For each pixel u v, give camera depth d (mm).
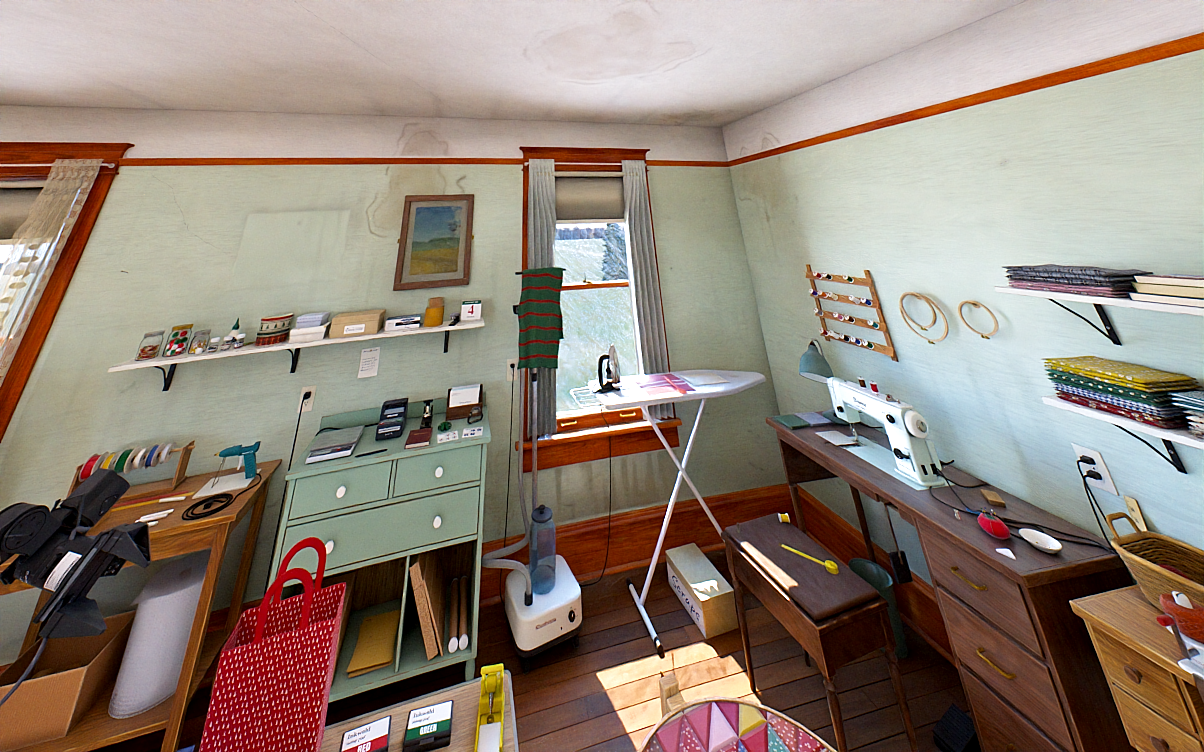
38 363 2146
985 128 1811
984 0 1700
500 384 2519
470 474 2011
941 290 1943
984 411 1795
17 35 1745
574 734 1637
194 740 1706
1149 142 1417
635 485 2506
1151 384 1270
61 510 828
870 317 2252
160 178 2513
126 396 2166
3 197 2356
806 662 1862
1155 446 1395
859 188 2329
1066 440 1575
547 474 2425
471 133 3031
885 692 1764
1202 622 1047
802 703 1723
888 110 2196
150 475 2091
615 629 2020
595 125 3295
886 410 1854
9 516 768
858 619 1571
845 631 1543
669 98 2767
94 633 745
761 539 1869
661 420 2638
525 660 1857
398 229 2688
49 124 2497
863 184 2308
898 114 2125
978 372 1814
